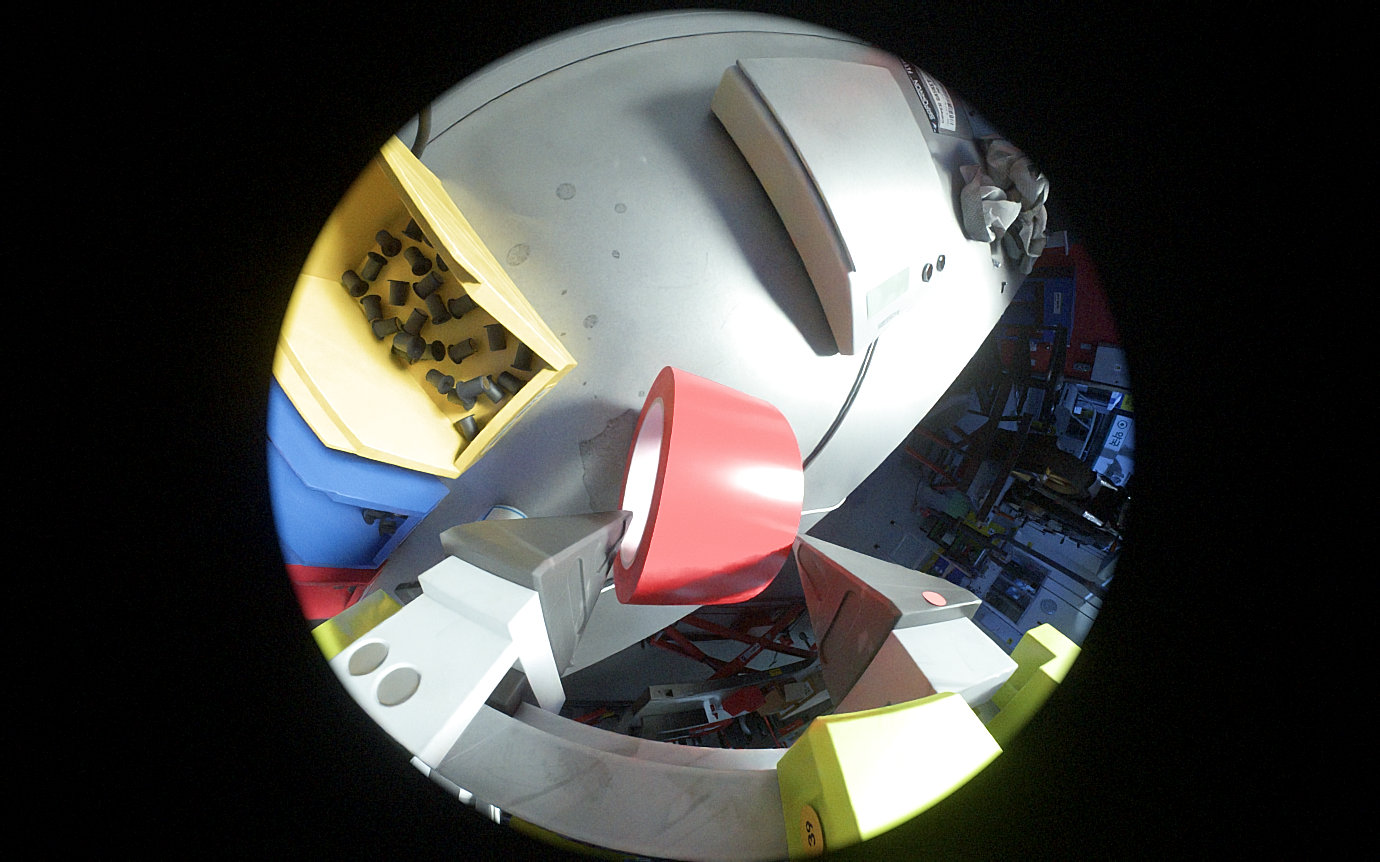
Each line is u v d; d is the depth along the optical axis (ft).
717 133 0.344
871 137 0.295
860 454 0.783
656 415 0.432
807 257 0.463
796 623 7.657
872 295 0.466
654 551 0.204
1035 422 11.389
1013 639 6.314
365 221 0.166
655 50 0.221
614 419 0.510
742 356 0.545
